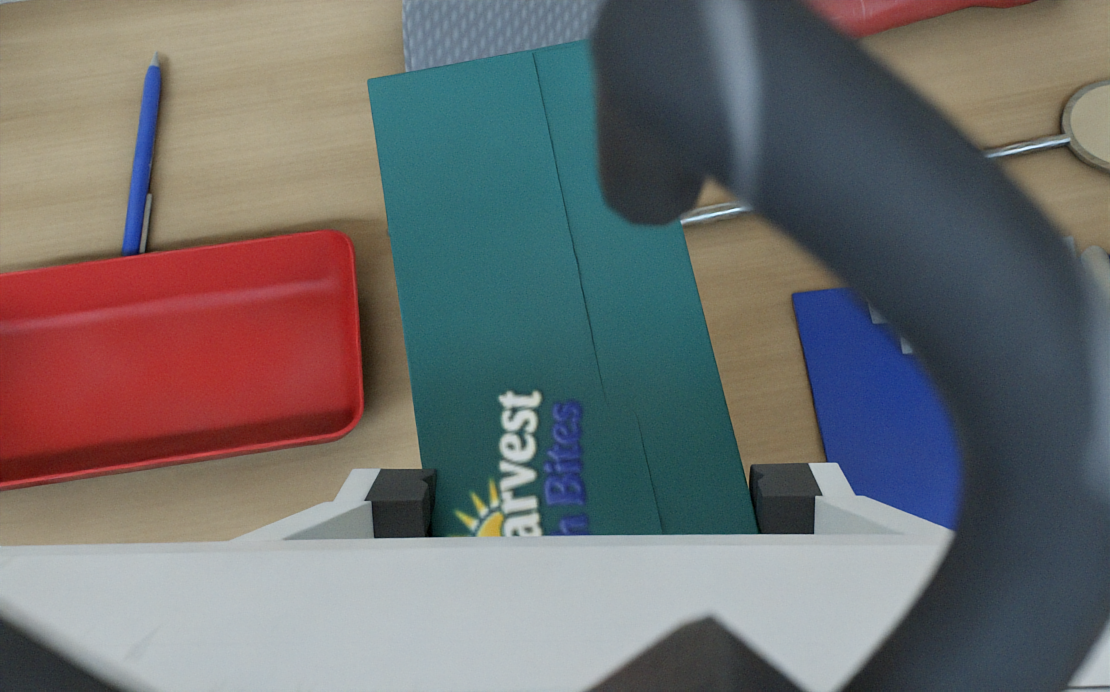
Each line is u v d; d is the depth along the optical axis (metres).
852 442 0.507
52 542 0.520
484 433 0.196
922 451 0.503
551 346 0.201
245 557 0.142
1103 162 0.555
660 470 0.192
